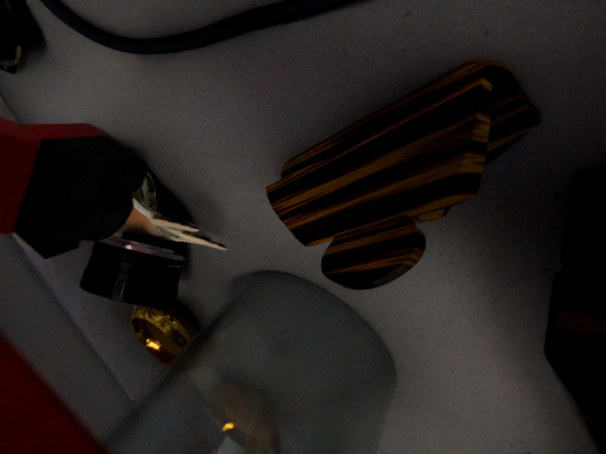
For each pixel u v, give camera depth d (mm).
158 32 197
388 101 151
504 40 122
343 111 163
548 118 126
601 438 85
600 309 90
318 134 176
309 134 179
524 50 120
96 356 375
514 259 157
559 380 87
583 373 83
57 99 284
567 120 124
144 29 202
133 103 238
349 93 158
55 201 71
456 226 163
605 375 81
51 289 346
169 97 218
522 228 148
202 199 251
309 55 159
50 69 269
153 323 327
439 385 218
